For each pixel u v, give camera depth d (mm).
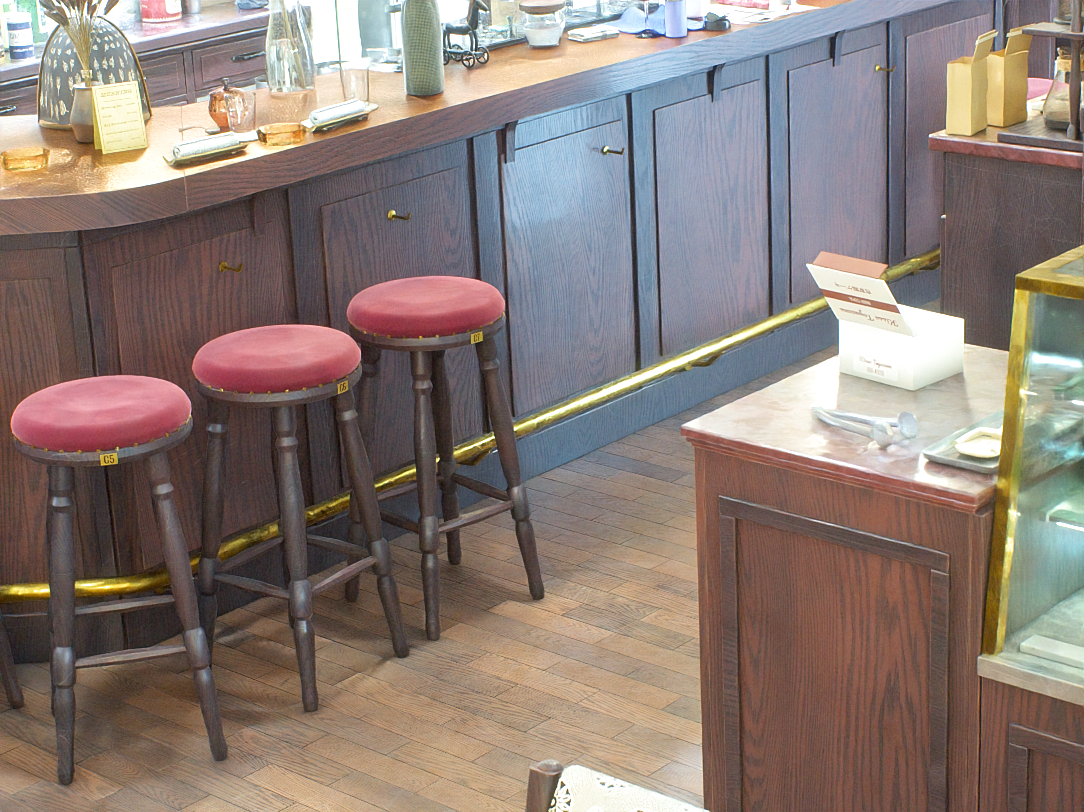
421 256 5295
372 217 5154
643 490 5614
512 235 5518
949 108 4783
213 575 4637
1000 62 4802
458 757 4343
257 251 4913
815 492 3347
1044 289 3081
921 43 6711
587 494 5607
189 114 5018
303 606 4500
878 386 3594
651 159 5876
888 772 3399
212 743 4358
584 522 5435
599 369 5860
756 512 3422
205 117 4979
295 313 5039
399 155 5172
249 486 5020
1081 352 4671
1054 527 3328
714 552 3511
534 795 2574
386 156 5142
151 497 4440
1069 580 3394
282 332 4586
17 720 4578
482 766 4304
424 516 4791
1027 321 3130
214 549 4624
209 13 6788
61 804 4239
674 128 5913
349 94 5146
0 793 4290
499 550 5296
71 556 4220
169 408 4206
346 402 4568
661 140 5881
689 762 4279
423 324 4678
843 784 3465
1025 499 3247
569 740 4386
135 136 4704
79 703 4638
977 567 3191
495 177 5446
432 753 4362
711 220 6102
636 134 5795
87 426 4126
